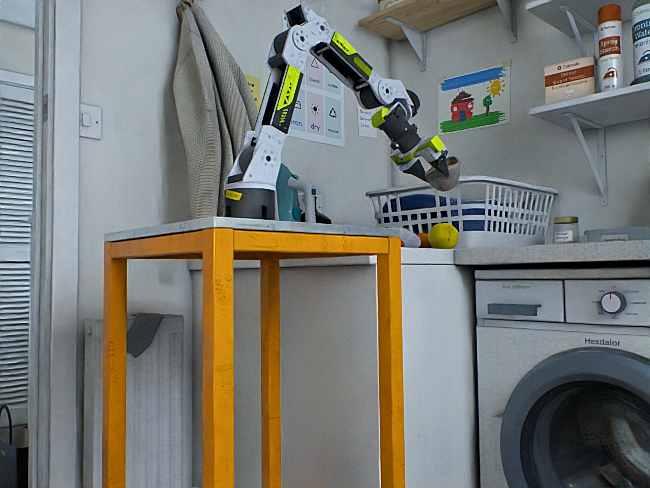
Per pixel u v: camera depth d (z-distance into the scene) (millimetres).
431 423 1325
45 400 1441
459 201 1590
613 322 1204
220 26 1852
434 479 1322
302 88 2079
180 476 1572
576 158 1855
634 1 1625
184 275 1721
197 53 1563
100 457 1430
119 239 1065
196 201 1502
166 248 931
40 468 1441
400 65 2382
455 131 2181
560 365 1240
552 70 1664
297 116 2056
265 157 1093
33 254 1488
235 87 1595
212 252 823
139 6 1664
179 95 1592
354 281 1265
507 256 1314
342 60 1298
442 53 2235
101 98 1575
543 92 1941
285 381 1419
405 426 1261
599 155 1801
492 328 1408
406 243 1443
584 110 1615
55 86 1481
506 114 2033
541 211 1933
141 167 1645
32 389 1463
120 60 1617
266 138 1103
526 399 1290
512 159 2014
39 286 1479
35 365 1463
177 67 1639
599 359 1185
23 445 2427
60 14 1497
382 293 1070
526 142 1979
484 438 1415
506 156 2030
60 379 1454
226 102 1568
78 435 1491
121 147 1607
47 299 1455
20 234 3466
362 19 2210
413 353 1292
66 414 1460
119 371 1095
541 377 1269
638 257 1118
